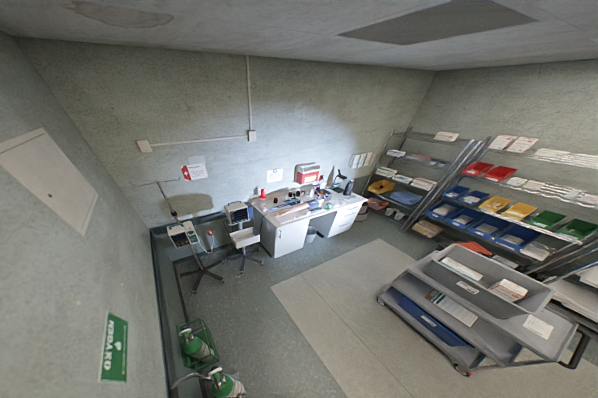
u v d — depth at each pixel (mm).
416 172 3011
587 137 1720
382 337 1776
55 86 1082
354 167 2812
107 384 571
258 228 2613
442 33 903
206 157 1761
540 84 1819
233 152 1851
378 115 2426
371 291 2188
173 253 2390
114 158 1439
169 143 1531
